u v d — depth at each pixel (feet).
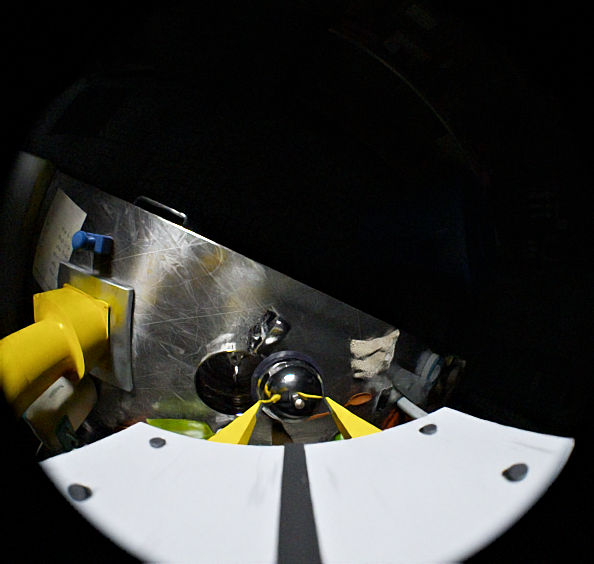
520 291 4.439
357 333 1.186
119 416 0.639
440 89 1.798
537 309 3.401
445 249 2.140
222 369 0.898
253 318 0.931
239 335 0.783
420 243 2.379
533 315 3.543
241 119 2.998
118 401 0.646
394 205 3.252
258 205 3.479
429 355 1.625
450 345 7.336
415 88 1.504
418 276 3.156
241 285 0.890
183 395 0.824
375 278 4.741
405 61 1.178
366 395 1.276
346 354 1.177
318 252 4.065
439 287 6.091
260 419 1.015
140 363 0.718
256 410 0.414
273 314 0.903
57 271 0.422
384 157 3.686
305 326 1.041
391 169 4.599
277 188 3.561
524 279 4.319
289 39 1.094
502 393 3.746
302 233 3.882
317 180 3.842
